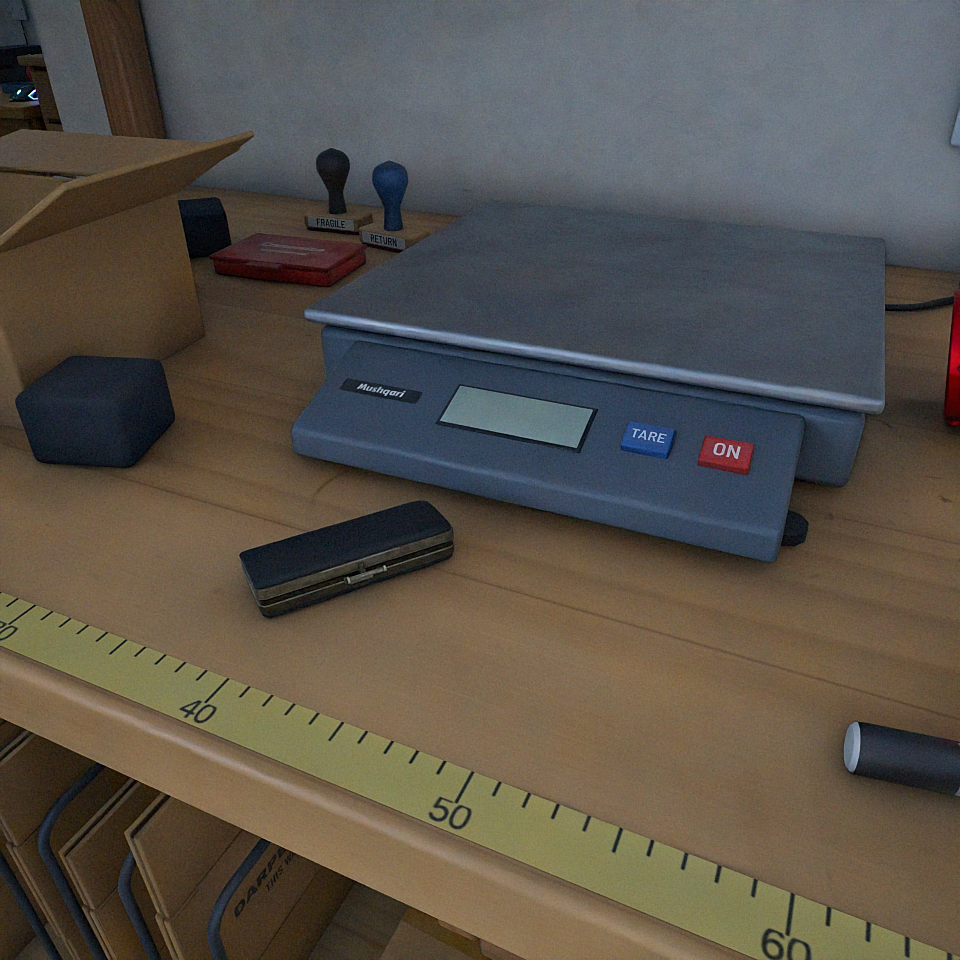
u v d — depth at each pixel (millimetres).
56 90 977
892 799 246
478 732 269
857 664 294
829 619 315
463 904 242
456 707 278
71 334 453
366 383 417
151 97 905
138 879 769
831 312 435
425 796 248
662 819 241
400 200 712
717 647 302
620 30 689
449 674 291
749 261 511
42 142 585
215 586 333
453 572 340
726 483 345
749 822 240
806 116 664
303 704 279
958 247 666
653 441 361
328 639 306
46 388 400
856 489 393
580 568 342
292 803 255
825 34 631
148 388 418
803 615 317
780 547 354
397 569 333
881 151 655
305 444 404
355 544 324
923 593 327
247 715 275
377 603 324
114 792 839
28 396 394
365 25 779
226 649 302
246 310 603
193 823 643
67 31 927
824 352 390
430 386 410
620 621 314
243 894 737
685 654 299
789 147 681
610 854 231
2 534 365
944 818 241
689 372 374
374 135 833
